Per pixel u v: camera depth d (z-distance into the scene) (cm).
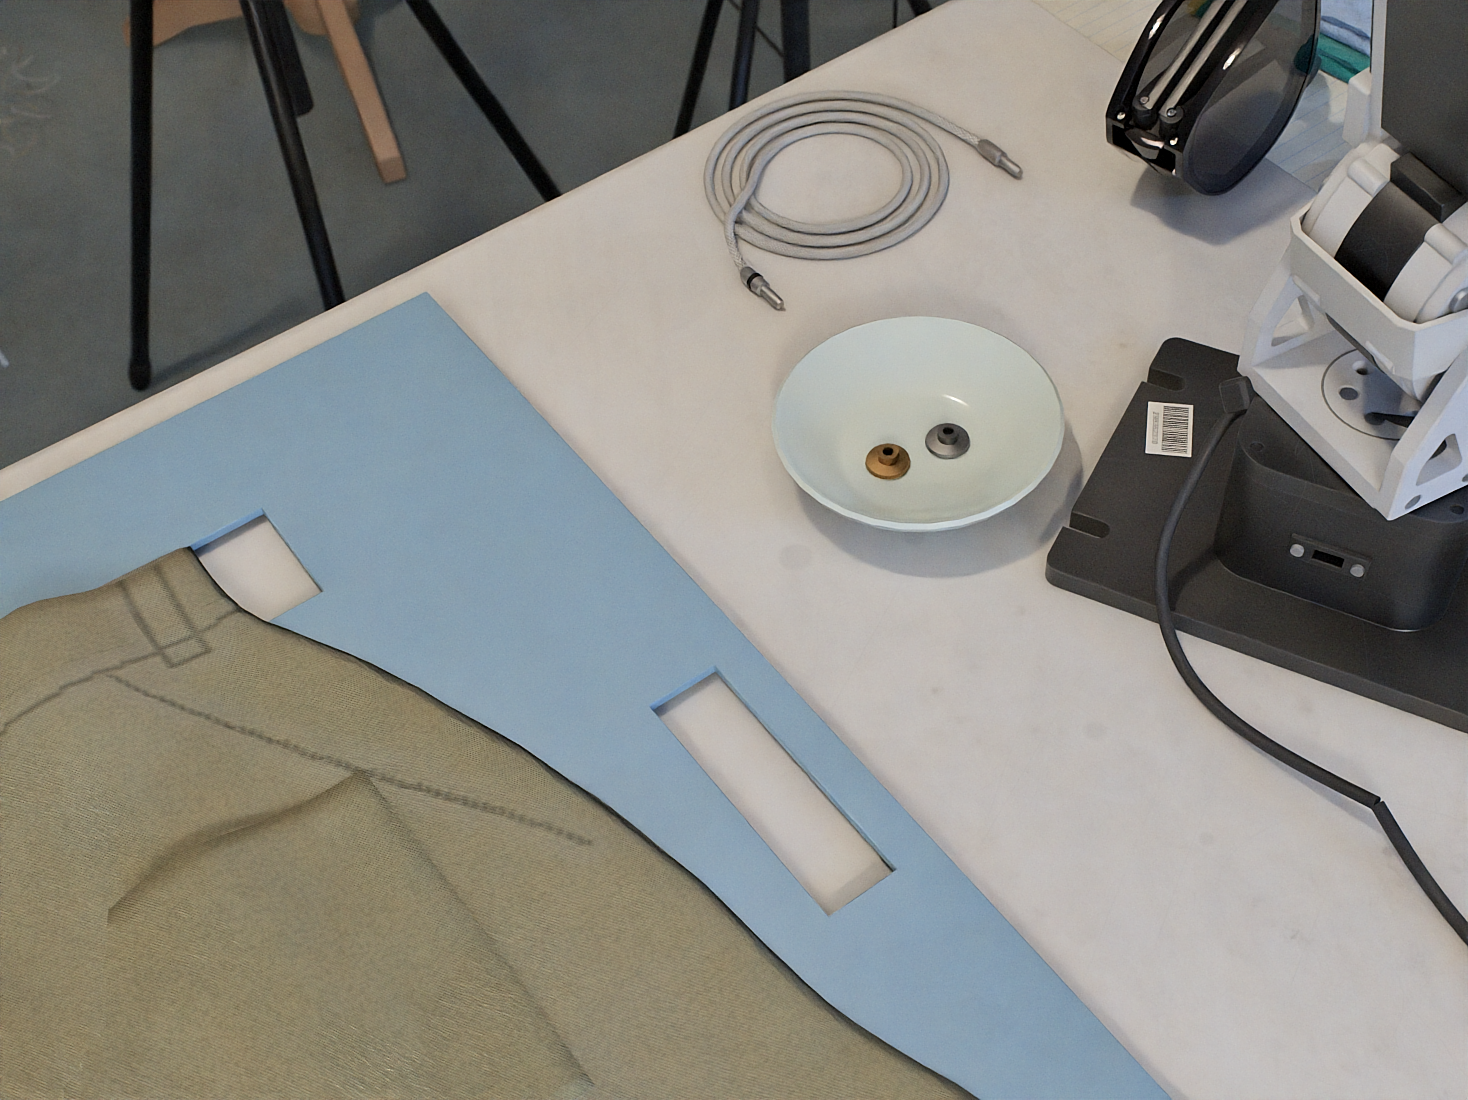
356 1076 53.6
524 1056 54.4
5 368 182.6
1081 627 64.7
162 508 69.5
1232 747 61.3
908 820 59.3
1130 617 64.8
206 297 187.7
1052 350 73.3
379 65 210.8
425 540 67.8
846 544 67.6
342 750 61.7
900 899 57.6
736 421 71.7
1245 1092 53.9
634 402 72.7
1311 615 63.3
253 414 72.3
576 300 76.5
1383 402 60.4
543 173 166.6
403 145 201.5
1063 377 72.3
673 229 79.0
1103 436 70.2
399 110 205.4
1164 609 63.0
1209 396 70.0
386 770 61.1
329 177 198.7
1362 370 61.7
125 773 60.3
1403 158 53.6
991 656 64.1
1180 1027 55.2
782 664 64.3
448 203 195.1
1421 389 55.6
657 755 61.4
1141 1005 55.7
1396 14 50.4
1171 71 73.5
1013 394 69.8
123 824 59.2
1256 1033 55.0
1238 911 57.5
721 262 77.5
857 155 81.4
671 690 63.0
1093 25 86.3
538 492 69.0
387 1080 53.7
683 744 62.4
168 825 59.2
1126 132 74.4
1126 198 78.7
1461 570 61.1
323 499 69.4
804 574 66.8
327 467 70.4
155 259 191.7
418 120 204.2
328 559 67.5
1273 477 60.2
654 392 73.0
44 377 181.6
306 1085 53.3
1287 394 60.8
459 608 65.7
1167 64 76.4
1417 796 59.8
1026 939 57.3
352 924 57.3
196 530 68.7
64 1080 54.1
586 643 64.5
